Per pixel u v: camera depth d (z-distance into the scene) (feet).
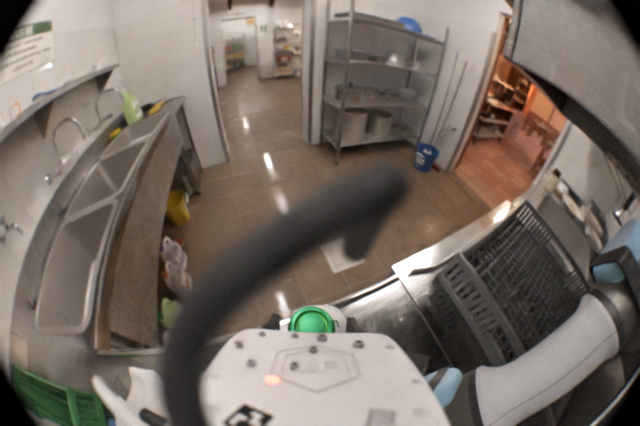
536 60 0.278
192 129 5.822
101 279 1.032
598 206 1.934
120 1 1.532
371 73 6.891
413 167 7.670
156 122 3.859
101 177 2.474
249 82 17.208
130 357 0.739
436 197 6.512
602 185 1.725
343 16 4.238
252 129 9.292
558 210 2.187
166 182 3.172
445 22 4.694
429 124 7.732
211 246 4.770
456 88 5.803
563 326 0.229
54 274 0.951
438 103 6.876
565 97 0.790
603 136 0.529
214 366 0.210
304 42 5.771
